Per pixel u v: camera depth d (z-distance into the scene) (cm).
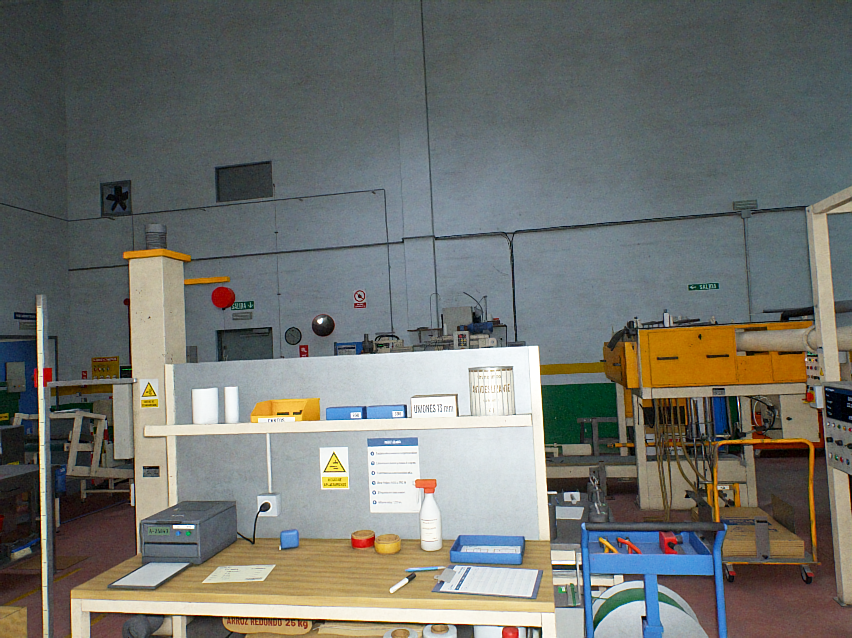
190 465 258.1
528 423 211.6
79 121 1044.3
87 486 751.3
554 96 894.9
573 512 307.7
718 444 387.9
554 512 269.1
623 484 670.5
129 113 1026.6
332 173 954.8
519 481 232.3
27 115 969.1
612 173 875.2
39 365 259.9
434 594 183.5
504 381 217.4
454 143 920.2
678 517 538.9
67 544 551.5
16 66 953.6
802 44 834.5
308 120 965.8
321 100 962.9
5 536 588.4
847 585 352.0
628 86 875.7
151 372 350.2
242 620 278.7
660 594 234.7
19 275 935.9
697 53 859.7
